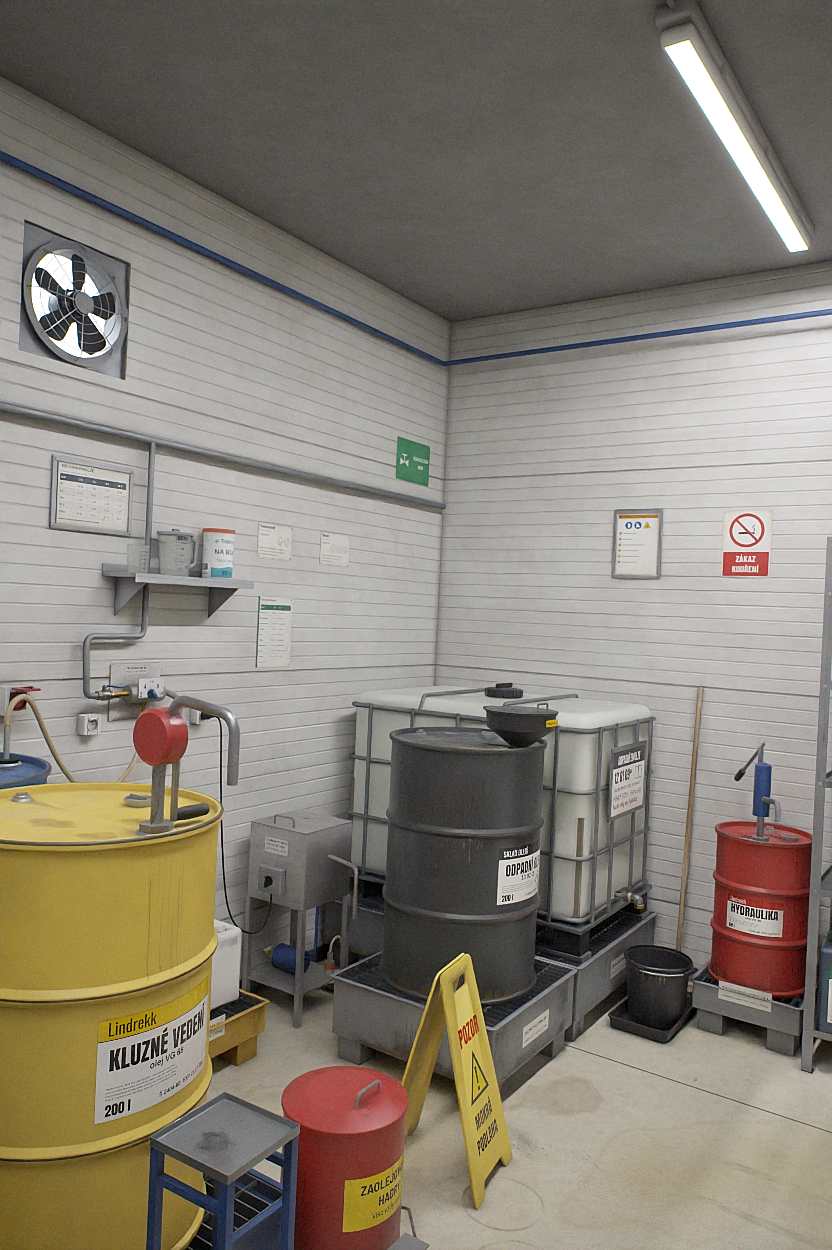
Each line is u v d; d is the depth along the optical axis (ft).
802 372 12.846
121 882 5.671
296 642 13.113
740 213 11.350
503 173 10.607
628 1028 11.869
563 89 8.865
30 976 5.520
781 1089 10.604
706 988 11.977
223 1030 10.252
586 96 8.966
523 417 15.305
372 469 14.423
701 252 12.594
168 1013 5.937
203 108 9.504
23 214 9.346
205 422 11.501
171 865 5.912
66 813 6.470
